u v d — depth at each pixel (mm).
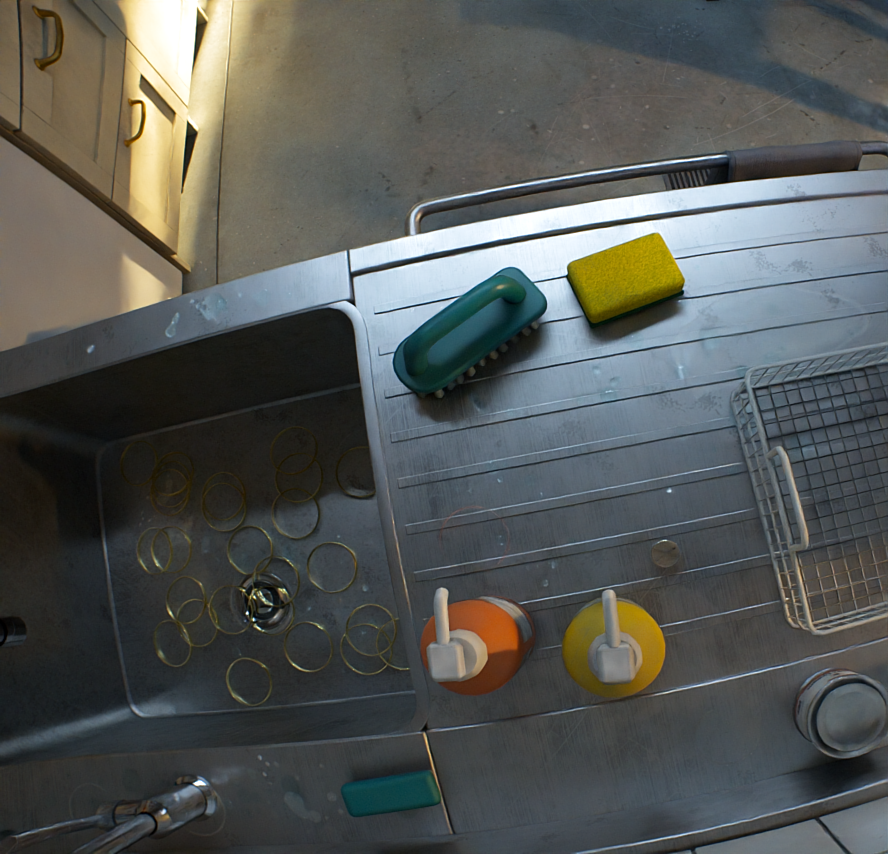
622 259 648
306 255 1632
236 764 584
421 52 1751
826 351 674
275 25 1776
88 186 1158
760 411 658
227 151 1689
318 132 1699
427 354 626
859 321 680
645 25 1779
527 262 684
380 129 1700
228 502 887
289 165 1680
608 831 537
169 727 740
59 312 1055
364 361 658
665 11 1792
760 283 683
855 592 633
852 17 1812
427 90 1725
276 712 815
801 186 700
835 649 624
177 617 852
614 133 1705
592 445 651
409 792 558
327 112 1711
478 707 609
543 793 590
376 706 784
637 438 653
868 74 1769
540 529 639
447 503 641
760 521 644
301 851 549
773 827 504
